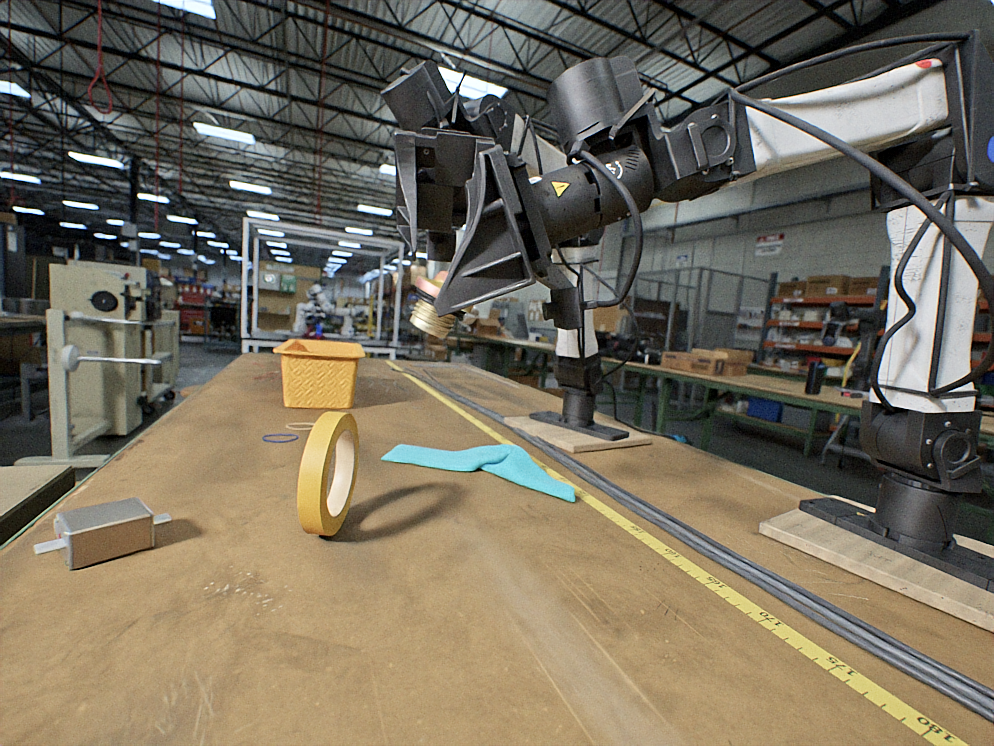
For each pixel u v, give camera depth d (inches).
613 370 32.08
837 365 240.22
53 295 112.21
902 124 14.35
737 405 225.67
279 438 26.00
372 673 9.73
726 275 331.34
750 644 11.83
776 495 24.25
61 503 15.74
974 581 14.87
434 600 12.49
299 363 33.07
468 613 12.08
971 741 9.22
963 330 15.68
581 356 30.32
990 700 10.13
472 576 13.86
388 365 67.10
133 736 7.74
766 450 184.39
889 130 14.42
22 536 13.45
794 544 17.72
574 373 31.74
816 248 272.40
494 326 239.32
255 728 8.16
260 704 8.67
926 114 14.17
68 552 12.01
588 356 31.37
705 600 13.71
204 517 15.85
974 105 13.55
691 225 360.54
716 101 13.94
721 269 335.51
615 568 15.13
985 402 137.55
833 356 261.79
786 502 23.27
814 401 78.94
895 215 16.57
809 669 11.06
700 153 13.24
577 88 13.42
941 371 15.73
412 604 12.23
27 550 12.78
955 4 212.84
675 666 10.79
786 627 12.67
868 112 14.30
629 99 13.89
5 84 331.85
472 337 237.83
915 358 16.06
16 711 7.92
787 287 266.51
